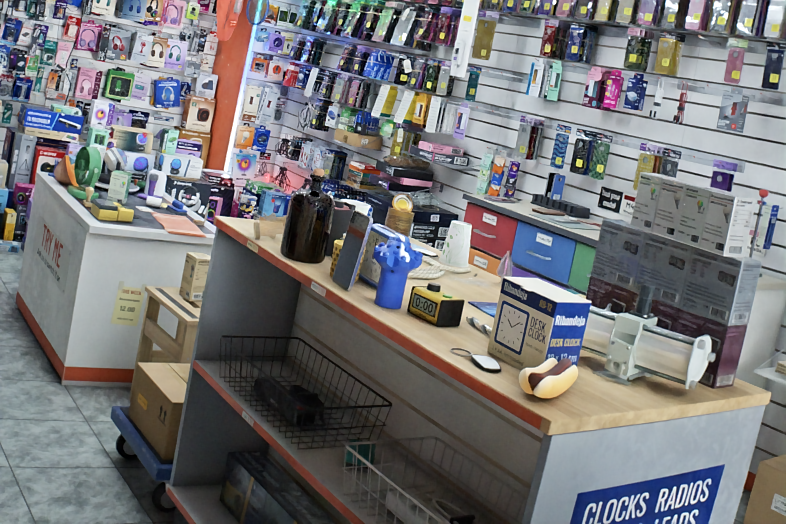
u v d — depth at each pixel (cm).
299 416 208.9
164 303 313.7
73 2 669.3
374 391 215.4
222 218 243.4
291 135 695.3
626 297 186.8
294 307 257.1
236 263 247.0
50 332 343.9
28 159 518.0
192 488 240.8
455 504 183.9
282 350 255.7
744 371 333.6
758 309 334.9
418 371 208.6
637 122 429.6
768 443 335.5
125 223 340.8
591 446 141.2
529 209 433.7
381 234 202.3
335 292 191.2
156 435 254.4
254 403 219.8
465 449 190.3
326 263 216.3
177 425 250.4
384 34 575.8
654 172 402.1
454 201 526.4
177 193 539.6
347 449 196.6
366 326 228.6
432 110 527.6
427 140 558.6
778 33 354.2
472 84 502.6
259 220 251.5
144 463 250.5
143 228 339.7
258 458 238.1
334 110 619.5
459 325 183.4
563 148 446.5
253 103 681.6
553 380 143.0
